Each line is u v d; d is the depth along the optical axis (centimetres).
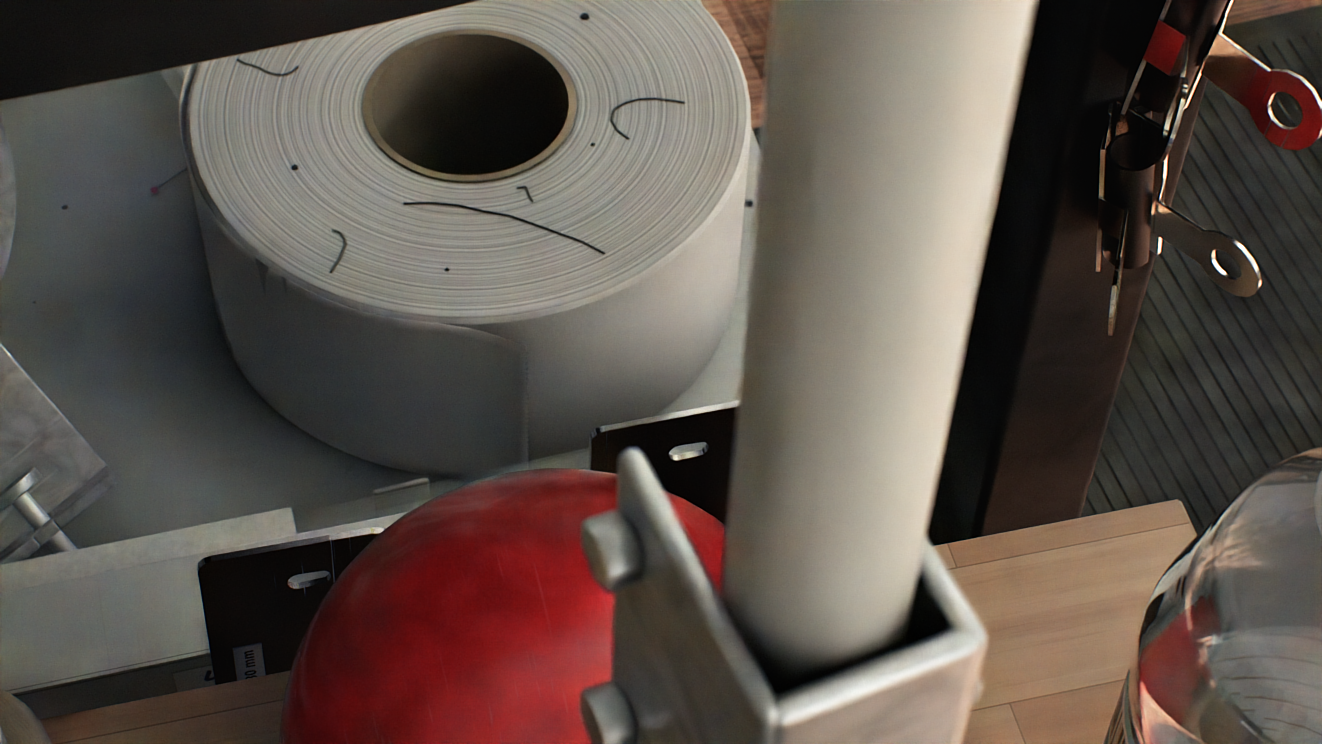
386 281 93.5
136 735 60.1
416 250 94.6
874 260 18.7
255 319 98.0
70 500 94.1
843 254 18.8
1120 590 63.6
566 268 94.2
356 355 95.2
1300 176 170.2
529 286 93.6
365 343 94.3
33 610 73.5
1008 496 70.1
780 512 21.7
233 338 102.0
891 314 19.2
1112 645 62.6
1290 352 160.4
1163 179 58.1
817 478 21.0
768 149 18.8
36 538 91.9
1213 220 167.4
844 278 19.0
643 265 94.4
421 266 94.1
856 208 18.3
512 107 105.0
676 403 102.9
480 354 93.5
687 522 51.8
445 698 48.3
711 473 69.7
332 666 50.3
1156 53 54.2
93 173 110.1
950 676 23.6
